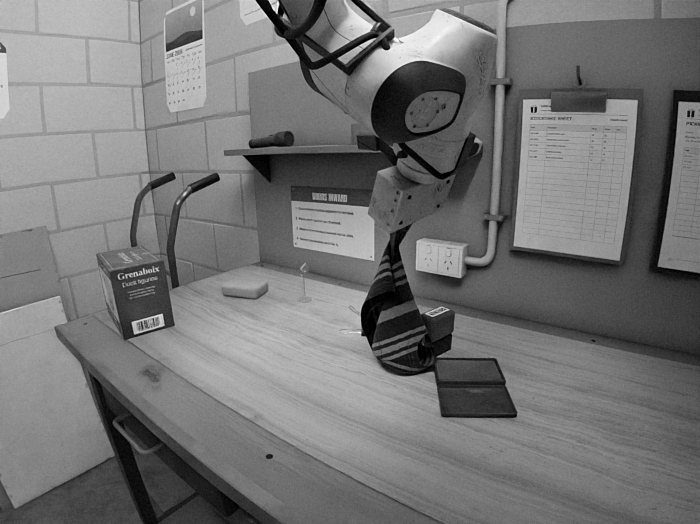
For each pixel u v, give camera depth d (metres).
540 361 0.660
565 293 0.770
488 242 0.826
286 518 0.372
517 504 0.375
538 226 0.750
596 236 0.688
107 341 0.747
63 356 1.398
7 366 1.221
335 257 1.118
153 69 1.539
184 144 1.510
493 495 0.391
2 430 1.179
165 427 0.505
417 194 0.507
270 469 0.441
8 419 1.202
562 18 0.677
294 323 0.837
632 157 0.619
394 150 0.487
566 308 0.775
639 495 0.360
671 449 0.418
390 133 0.370
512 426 0.501
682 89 0.559
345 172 1.027
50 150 1.355
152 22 1.479
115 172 1.597
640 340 0.697
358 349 0.724
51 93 1.312
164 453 0.666
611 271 0.706
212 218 1.504
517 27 0.698
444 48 0.351
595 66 0.636
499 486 0.402
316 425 0.517
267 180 1.195
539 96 0.690
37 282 1.351
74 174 1.452
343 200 1.053
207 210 1.512
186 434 0.494
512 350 0.703
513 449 0.458
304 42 0.363
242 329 0.808
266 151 1.026
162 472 1.460
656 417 0.483
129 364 0.665
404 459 0.453
